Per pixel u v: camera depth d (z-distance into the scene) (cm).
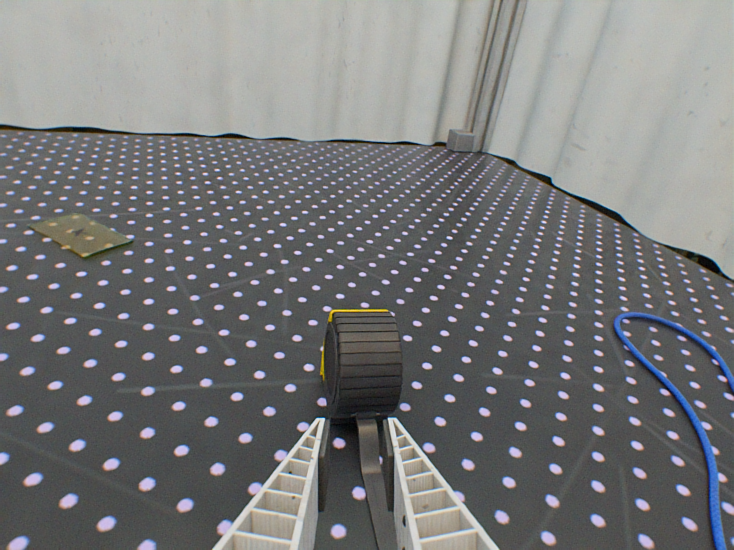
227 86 81.1
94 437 26.4
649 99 68.2
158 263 43.2
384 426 17.5
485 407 32.6
